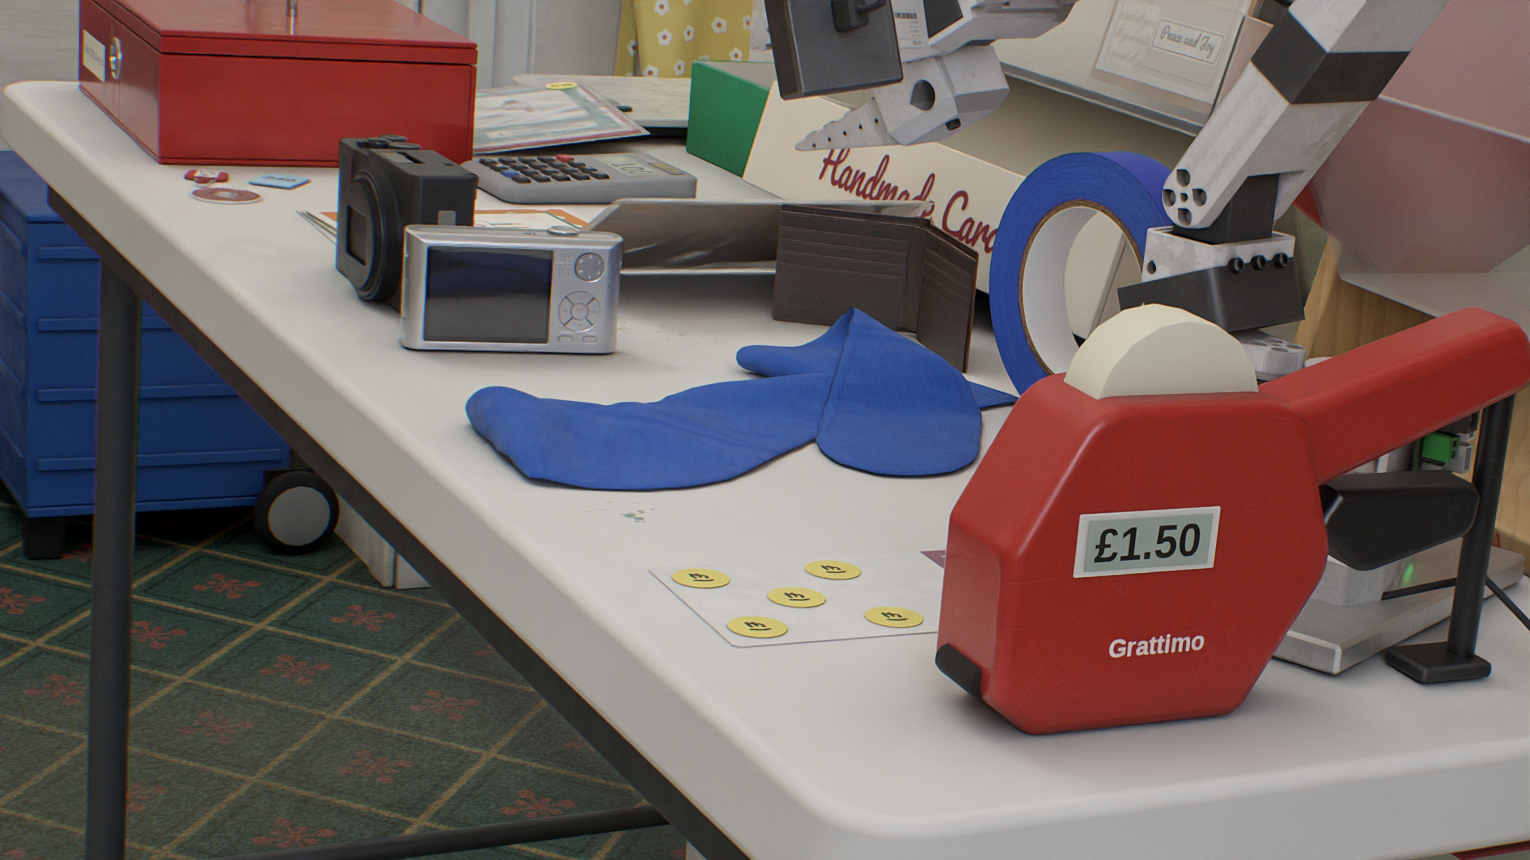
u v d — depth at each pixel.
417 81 1.565
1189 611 0.832
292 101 1.533
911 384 1.164
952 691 0.850
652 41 3.126
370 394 1.104
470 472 1.016
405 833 2.443
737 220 1.315
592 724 0.956
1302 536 0.845
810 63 0.977
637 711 0.862
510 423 1.039
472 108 1.586
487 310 1.182
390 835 2.435
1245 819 0.810
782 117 1.514
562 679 0.978
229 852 2.364
